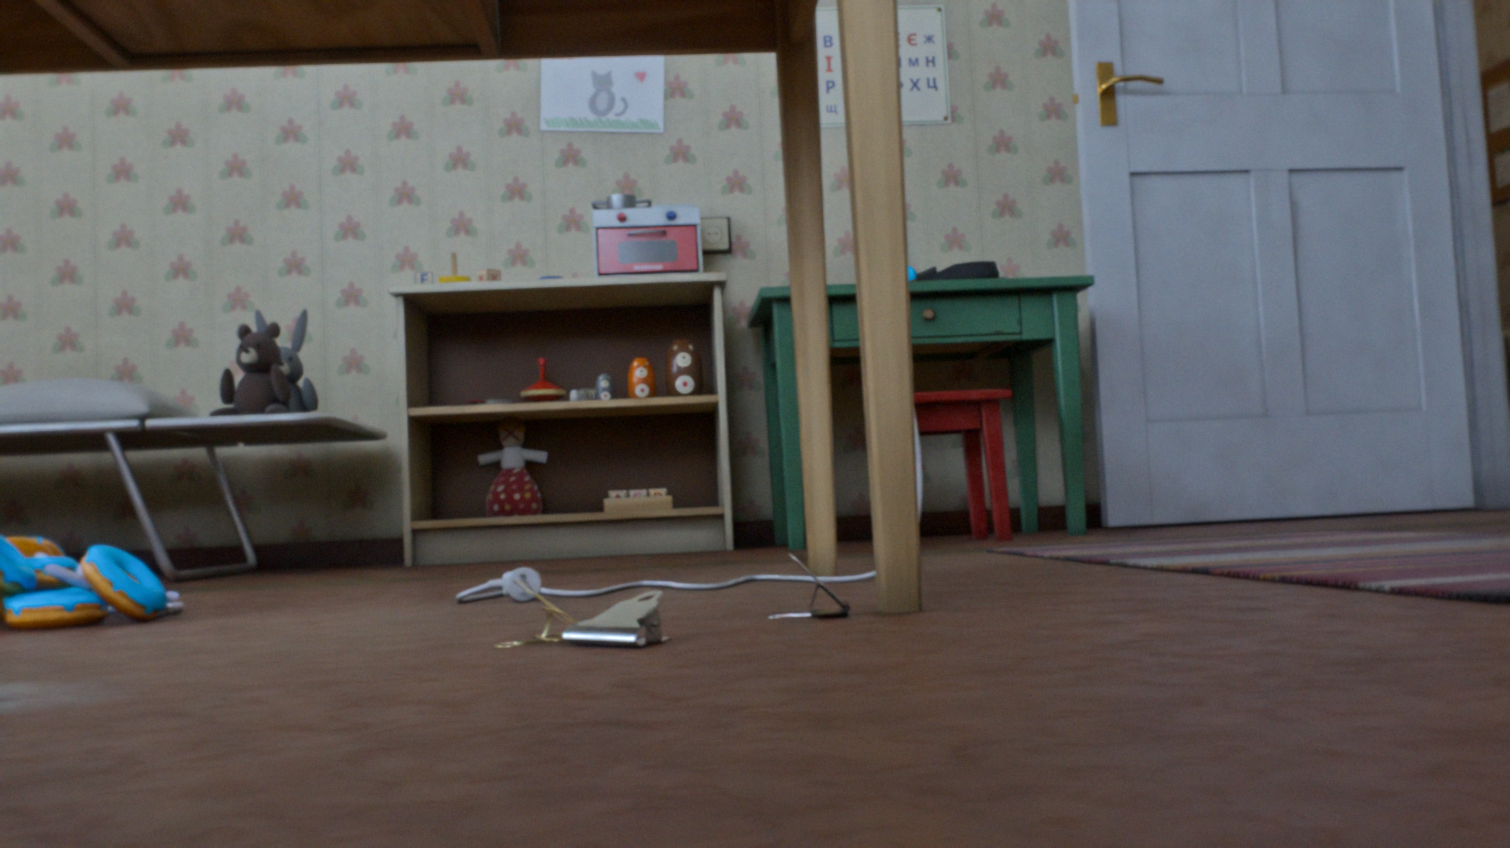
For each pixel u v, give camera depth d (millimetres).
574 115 3326
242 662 947
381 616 1363
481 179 3305
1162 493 3131
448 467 3232
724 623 1085
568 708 645
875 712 587
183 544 3204
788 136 1681
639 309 3286
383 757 532
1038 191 3394
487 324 3260
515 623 1189
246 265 3254
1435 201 3246
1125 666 699
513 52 1679
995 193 3387
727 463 2979
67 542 3187
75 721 677
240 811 441
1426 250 3235
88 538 3190
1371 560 1379
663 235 3074
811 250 1676
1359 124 3239
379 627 1216
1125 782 421
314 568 3133
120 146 3252
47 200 3233
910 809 399
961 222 3376
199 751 567
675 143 3342
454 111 3311
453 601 1564
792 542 2828
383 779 486
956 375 3351
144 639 1201
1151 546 2000
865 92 1129
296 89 3289
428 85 3310
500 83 3322
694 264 3075
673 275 2966
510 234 3301
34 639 1261
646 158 3334
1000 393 2715
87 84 3256
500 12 1681
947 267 3066
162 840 403
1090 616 989
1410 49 3265
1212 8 3235
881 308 1121
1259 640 783
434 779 481
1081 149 3182
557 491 3246
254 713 678
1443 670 624
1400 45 3263
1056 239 3390
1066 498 2890
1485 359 3278
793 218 1677
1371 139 3239
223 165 3266
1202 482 3142
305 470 3233
